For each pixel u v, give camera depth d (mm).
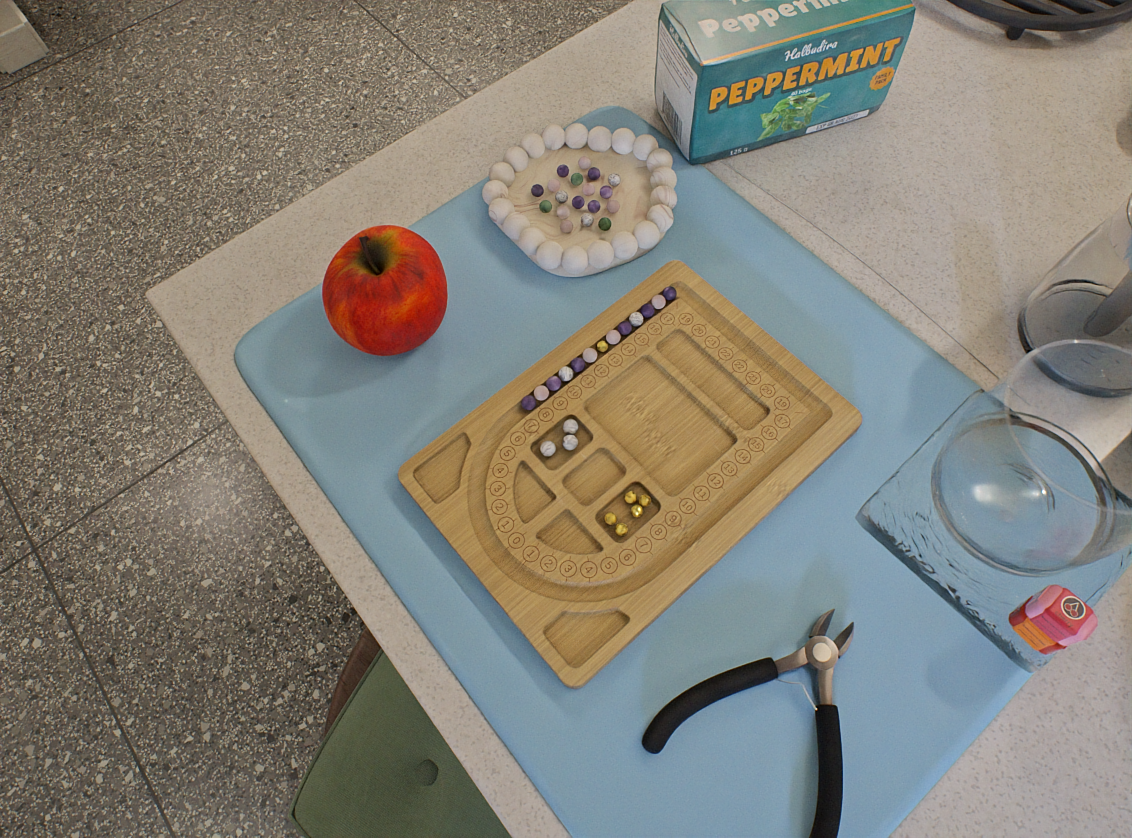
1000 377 429
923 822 329
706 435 411
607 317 446
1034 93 531
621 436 413
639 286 455
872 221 485
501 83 559
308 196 516
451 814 537
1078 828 326
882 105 532
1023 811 329
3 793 1180
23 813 1165
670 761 344
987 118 522
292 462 423
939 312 451
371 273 415
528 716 356
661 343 439
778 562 384
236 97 1903
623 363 431
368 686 584
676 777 341
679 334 442
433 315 426
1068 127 515
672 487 398
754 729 349
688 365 432
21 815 1164
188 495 1403
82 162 1821
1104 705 348
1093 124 515
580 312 460
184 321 472
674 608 376
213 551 1350
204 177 1779
